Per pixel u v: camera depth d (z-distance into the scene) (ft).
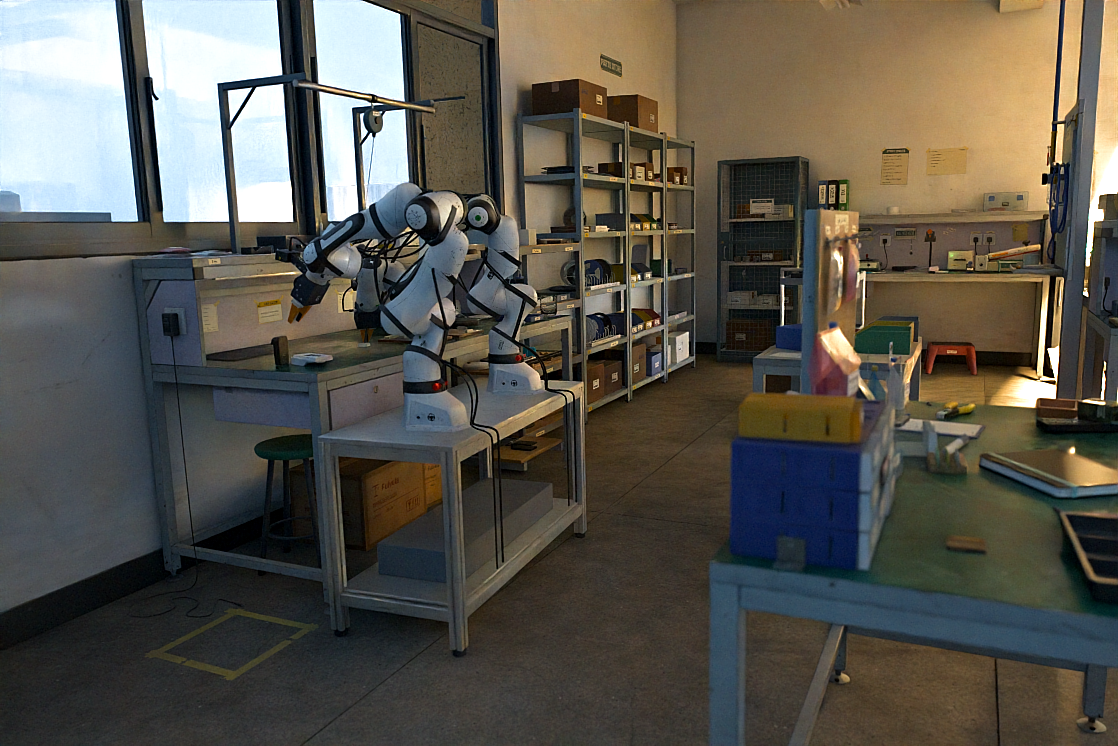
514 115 17.307
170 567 10.100
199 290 9.283
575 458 10.429
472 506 9.961
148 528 9.984
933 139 23.572
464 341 11.198
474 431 8.355
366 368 9.406
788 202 23.987
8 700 7.559
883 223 23.584
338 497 8.429
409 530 9.205
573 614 8.980
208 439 10.712
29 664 8.197
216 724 7.105
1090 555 3.676
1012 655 6.893
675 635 8.462
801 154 25.083
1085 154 12.708
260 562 9.487
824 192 24.124
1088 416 5.864
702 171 26.377
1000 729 6.768
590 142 20.730
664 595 9.390
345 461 11.457
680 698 7.326
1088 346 13.051
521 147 17.340
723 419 17.908
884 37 23.683
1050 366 21.591
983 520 4.166
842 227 6.130
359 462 11.394
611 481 13.692
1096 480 4.543
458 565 7.964
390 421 8.895
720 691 3.821
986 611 3.298
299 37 11.874
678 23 25.975
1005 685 7.406
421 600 8.250
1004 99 22.717
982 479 4.827
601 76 21.134
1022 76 22.464
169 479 9.997
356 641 8.500
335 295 12.443
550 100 17.204
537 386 10.323
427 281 8.157
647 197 24.476
